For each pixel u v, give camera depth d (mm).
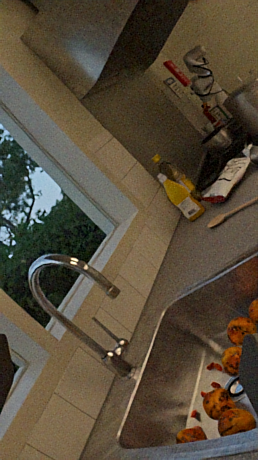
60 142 1301
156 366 780
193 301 915
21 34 1455
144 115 1922
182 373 817
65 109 1378
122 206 1364
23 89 1234
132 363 803
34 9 1717
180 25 2980
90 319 877
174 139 2034
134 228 1260
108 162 1377
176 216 1524
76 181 1364
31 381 665
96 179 1336
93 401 716
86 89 1467
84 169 1329
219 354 863
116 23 1302
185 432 597
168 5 2097
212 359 866
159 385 745
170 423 683
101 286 631
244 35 2886
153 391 721
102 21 1309
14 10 1539
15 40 1387
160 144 1849
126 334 930
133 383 720
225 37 2937
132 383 723
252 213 1003
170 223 1454
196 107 2782
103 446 574
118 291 640
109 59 1940
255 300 819
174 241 1342
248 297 859
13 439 518
